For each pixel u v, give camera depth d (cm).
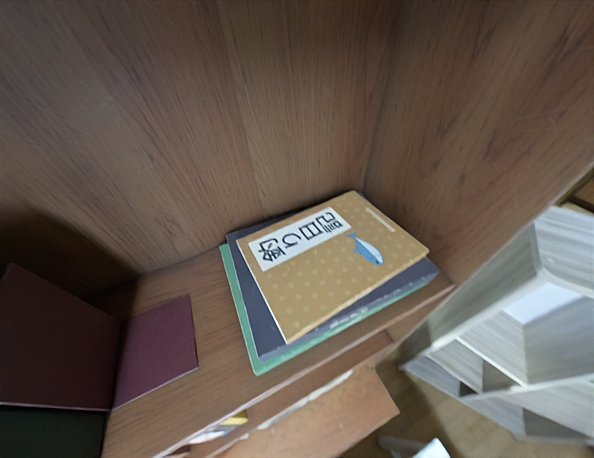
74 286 30.9
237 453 65.5
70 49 17.0
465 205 26.4
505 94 19.7
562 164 17.9
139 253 31.9
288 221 33.3
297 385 48.9
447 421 130.0
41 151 20.1
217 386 24.3
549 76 17.0
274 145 29.8
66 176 22.1
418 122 28.3
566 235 62.3
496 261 80.3
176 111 22.5
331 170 37.6
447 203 28.5
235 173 30.1
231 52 21.3
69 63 17.4
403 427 129.0
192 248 35.7
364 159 39.3
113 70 18.7
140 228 29.4
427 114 26.9
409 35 25.6
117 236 28.7
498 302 69.5
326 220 33.2
